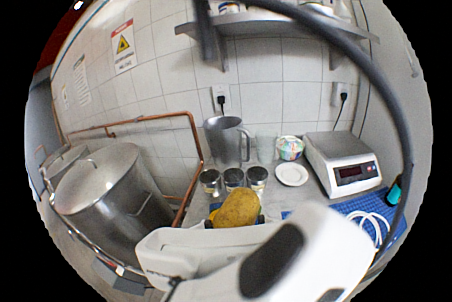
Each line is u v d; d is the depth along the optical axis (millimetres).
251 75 524
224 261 71
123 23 424
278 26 347
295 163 472
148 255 66
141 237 357
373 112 366
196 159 777
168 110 648
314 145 431
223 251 74
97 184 277
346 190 283
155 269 62
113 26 425
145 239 92
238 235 113
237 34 437
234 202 172
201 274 68
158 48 500
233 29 377
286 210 318
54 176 294
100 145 890
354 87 456
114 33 446
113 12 374
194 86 575
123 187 329
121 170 350
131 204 347
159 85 589
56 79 600
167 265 64
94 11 324
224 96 539
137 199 379
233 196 179
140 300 296
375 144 364
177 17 425
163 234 114
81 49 474
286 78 508
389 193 188
